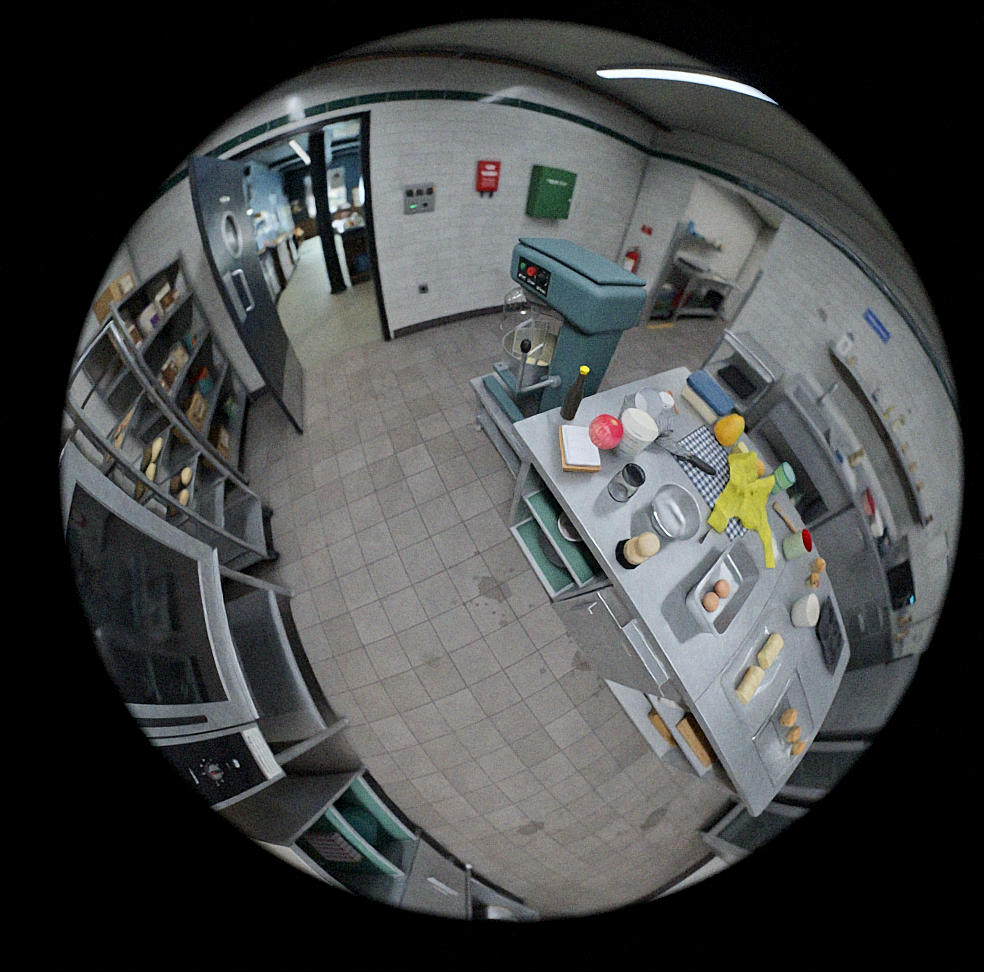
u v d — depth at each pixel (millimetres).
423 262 1813
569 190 1548
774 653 415
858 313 623
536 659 1185
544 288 824
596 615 812
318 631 1083
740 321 1775
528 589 1371
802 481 1709
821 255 672
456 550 1436
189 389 1113
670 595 547
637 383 910
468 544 1460
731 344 1444
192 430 841
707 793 579
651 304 2675
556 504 1082
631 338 2766
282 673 743
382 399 1905
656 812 574
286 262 2954
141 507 263
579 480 678
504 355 1246
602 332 803
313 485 1501
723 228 2511
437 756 838
